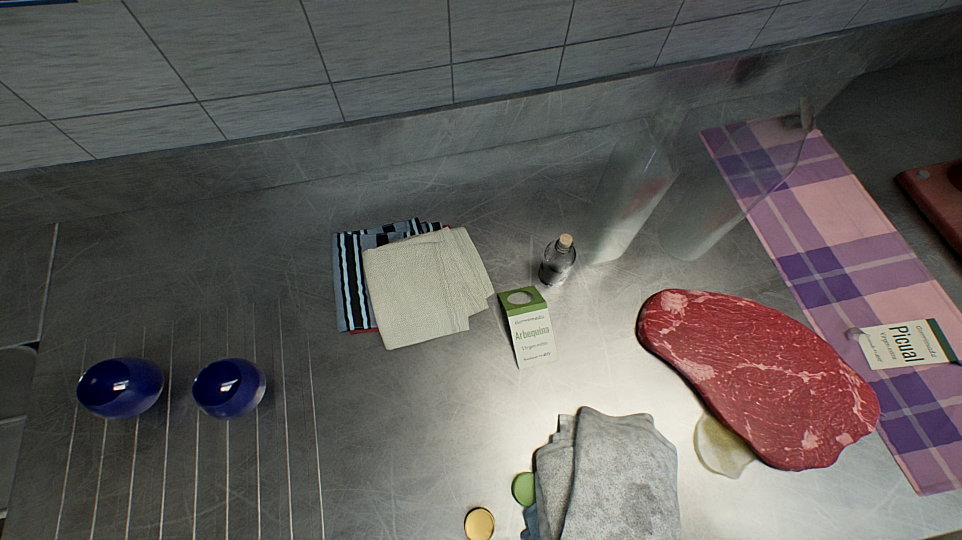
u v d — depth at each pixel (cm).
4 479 68.9
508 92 60.8
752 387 52.0
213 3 42.4
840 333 56.8
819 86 74.7
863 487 49.7
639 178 66.5
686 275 59.9
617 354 55.1
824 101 73.4
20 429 71.7
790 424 50.5
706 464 50.1
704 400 52.3
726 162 67.9
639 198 65.0
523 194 64.9
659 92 66.8
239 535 46.5
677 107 71.1
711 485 49.3
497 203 64.1
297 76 51.0
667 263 60.6
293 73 50.5
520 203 64.2
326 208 63.2
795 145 69.4
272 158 59.5
